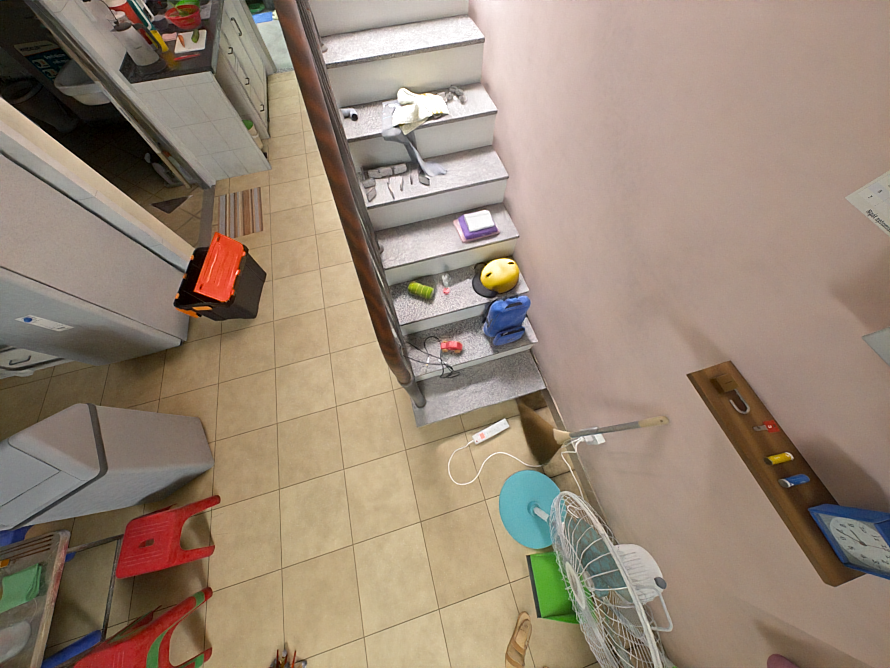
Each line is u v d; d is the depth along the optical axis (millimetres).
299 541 1549
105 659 1108
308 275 2292
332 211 2586
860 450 491
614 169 839
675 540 1005
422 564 1496
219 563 1515
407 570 1487
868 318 444
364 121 1348
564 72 931
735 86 525
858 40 388
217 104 2283
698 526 886
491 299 1545
